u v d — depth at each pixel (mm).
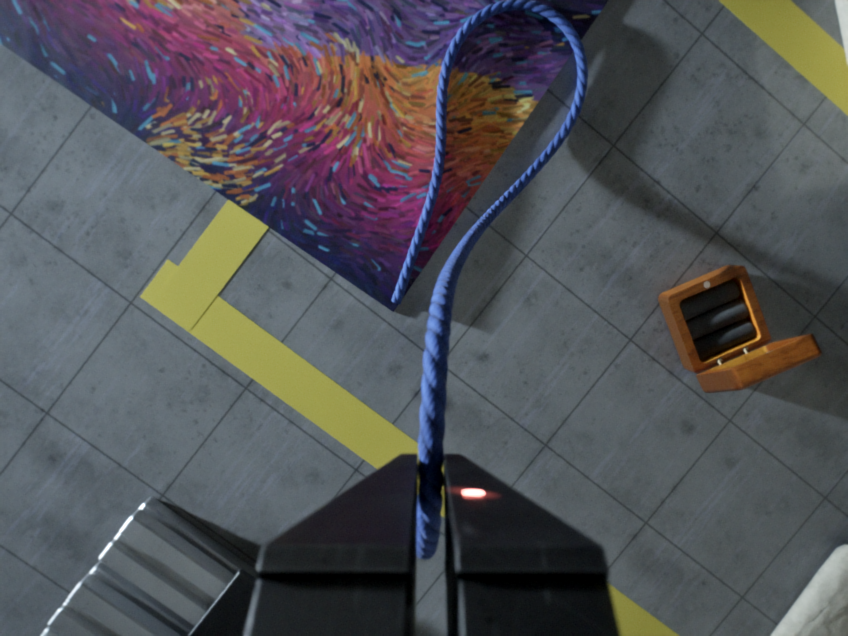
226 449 500
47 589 503
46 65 464
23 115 469
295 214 484
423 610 521
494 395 508
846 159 505
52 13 461
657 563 528
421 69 479
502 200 449
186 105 472
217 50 470
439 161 478
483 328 502
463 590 109
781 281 511
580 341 507
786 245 509
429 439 192
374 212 487
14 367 486
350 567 111
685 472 522
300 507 508
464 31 470
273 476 504
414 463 187
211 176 478
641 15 486
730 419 520
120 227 480
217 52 470
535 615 106
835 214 508
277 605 107
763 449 524
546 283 501
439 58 479
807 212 507
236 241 486
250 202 481
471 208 493
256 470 503
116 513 501
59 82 466
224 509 505
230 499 504
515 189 463
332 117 479
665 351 512
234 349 493
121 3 463
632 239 502
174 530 488
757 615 537
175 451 498
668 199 500
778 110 498
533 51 482
